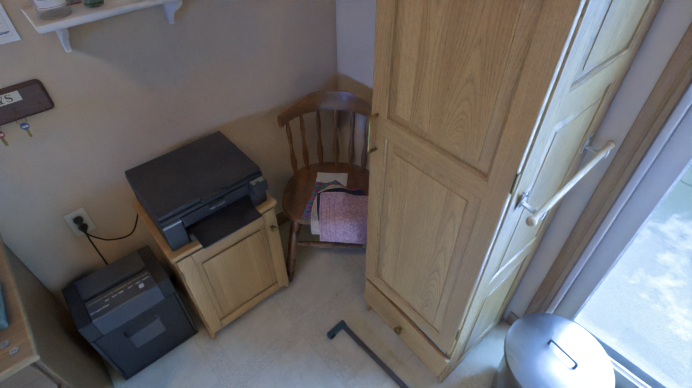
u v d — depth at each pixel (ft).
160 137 5.132
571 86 2.652
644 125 3.472
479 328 5.268
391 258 4.833
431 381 5.567
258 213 4.848
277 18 5.350
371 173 4.294
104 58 4.246
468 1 2.523
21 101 3.921
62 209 4.784
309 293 6.575
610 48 2.744
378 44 3.309
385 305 5.583
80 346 5.051
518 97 2.562
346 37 6.014
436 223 3.834
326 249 7.220
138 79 4.584
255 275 5.793
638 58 3.314
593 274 4.884
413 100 3.304
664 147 3.669
